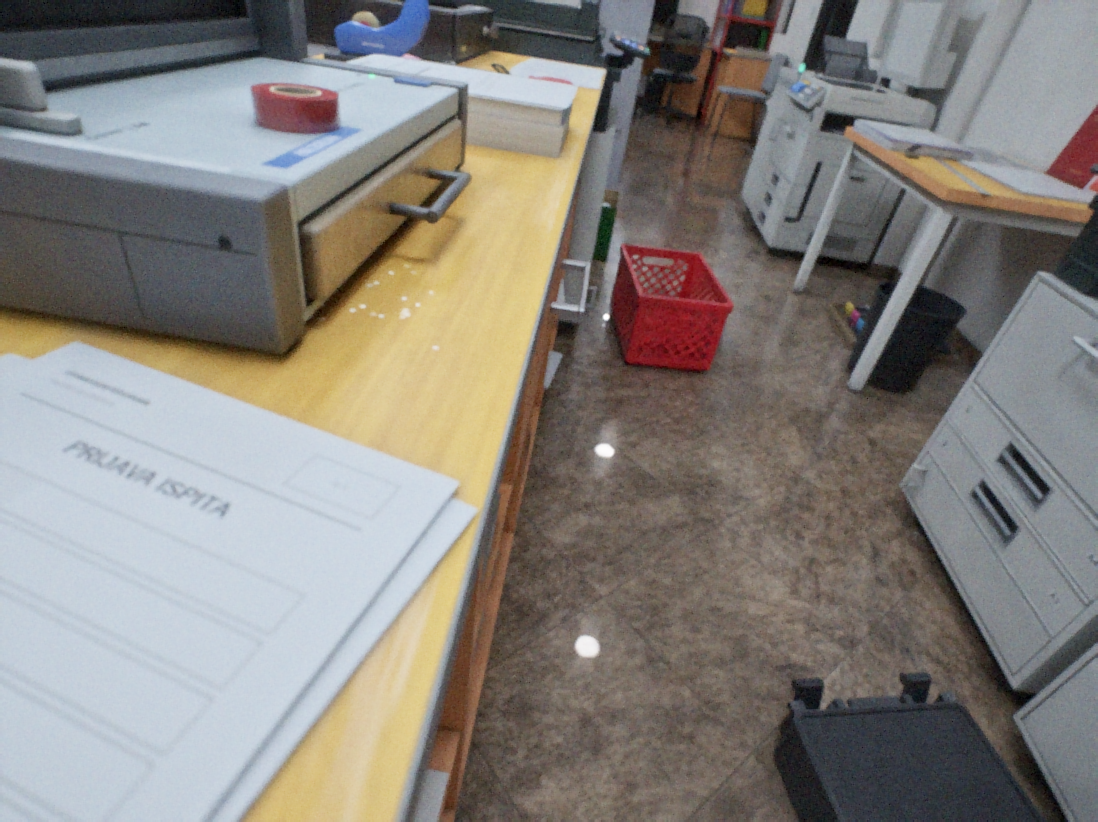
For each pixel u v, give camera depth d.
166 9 0.465
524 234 0.509
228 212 0.262
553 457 1.682
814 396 2.143
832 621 1.341
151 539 0.205
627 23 2.808
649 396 2.004
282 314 0.294
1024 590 1.185
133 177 0.259
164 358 0.298
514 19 1.701
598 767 1.026
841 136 2.938
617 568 1.387
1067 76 2.263
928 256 1.899
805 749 0.973
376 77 0.569
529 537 1.429
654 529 1.504
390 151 0.418
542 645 1.201
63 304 0.300
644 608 1.305
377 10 1.292
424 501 0.235
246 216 0.262
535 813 0.957
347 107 0.443
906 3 2.971
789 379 2.221
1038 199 1.776
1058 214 1.759
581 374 2.063
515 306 0.395
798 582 1.422
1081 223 1.800
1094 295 1.196
